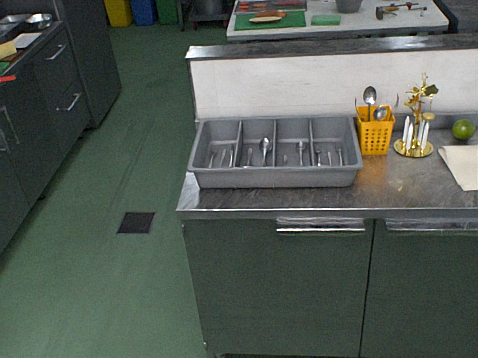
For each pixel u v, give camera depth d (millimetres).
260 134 1746
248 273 1637
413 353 1814
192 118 3830
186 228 1540
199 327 2213
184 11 5590
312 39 3516
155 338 2184
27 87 2797
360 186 1506
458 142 1658
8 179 2597
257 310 1746
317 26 2697
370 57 1628
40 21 3042
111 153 3502
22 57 2742
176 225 2801
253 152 1707
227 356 2080
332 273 1602
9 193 2604
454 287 1591
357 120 1653
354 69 1658
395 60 1627
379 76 1665
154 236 2740
